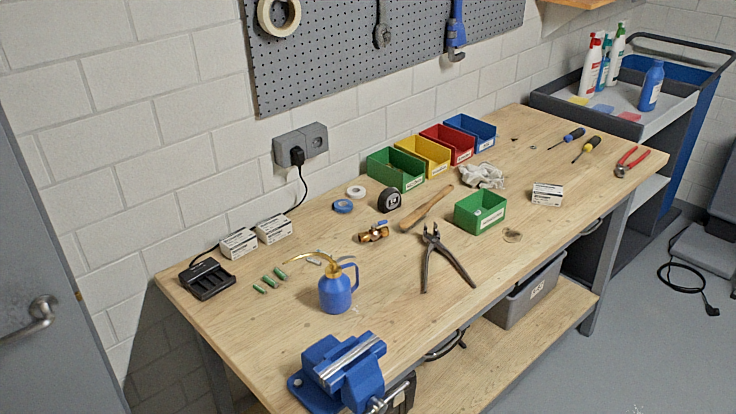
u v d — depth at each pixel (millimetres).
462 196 1715
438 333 1247
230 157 1472
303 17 1424
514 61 2226
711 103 2798
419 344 1219
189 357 1667
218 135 1419
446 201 1693
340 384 1003
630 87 2473
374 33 1615
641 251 2893
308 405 1076
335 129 1696
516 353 2026
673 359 2298
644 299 2596
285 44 1420
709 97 2522
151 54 1217
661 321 2477
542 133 2065
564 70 2544
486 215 1527
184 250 1493
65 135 1163
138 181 1319
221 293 1368
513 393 2173
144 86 1236
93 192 1255
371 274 1417
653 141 2533
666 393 2160
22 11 1022
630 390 2174
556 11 2189
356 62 1613
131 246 1378
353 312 1305
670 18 2784
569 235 1563
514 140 2016
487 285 1374
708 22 2666
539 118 2175
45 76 1092
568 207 1654
